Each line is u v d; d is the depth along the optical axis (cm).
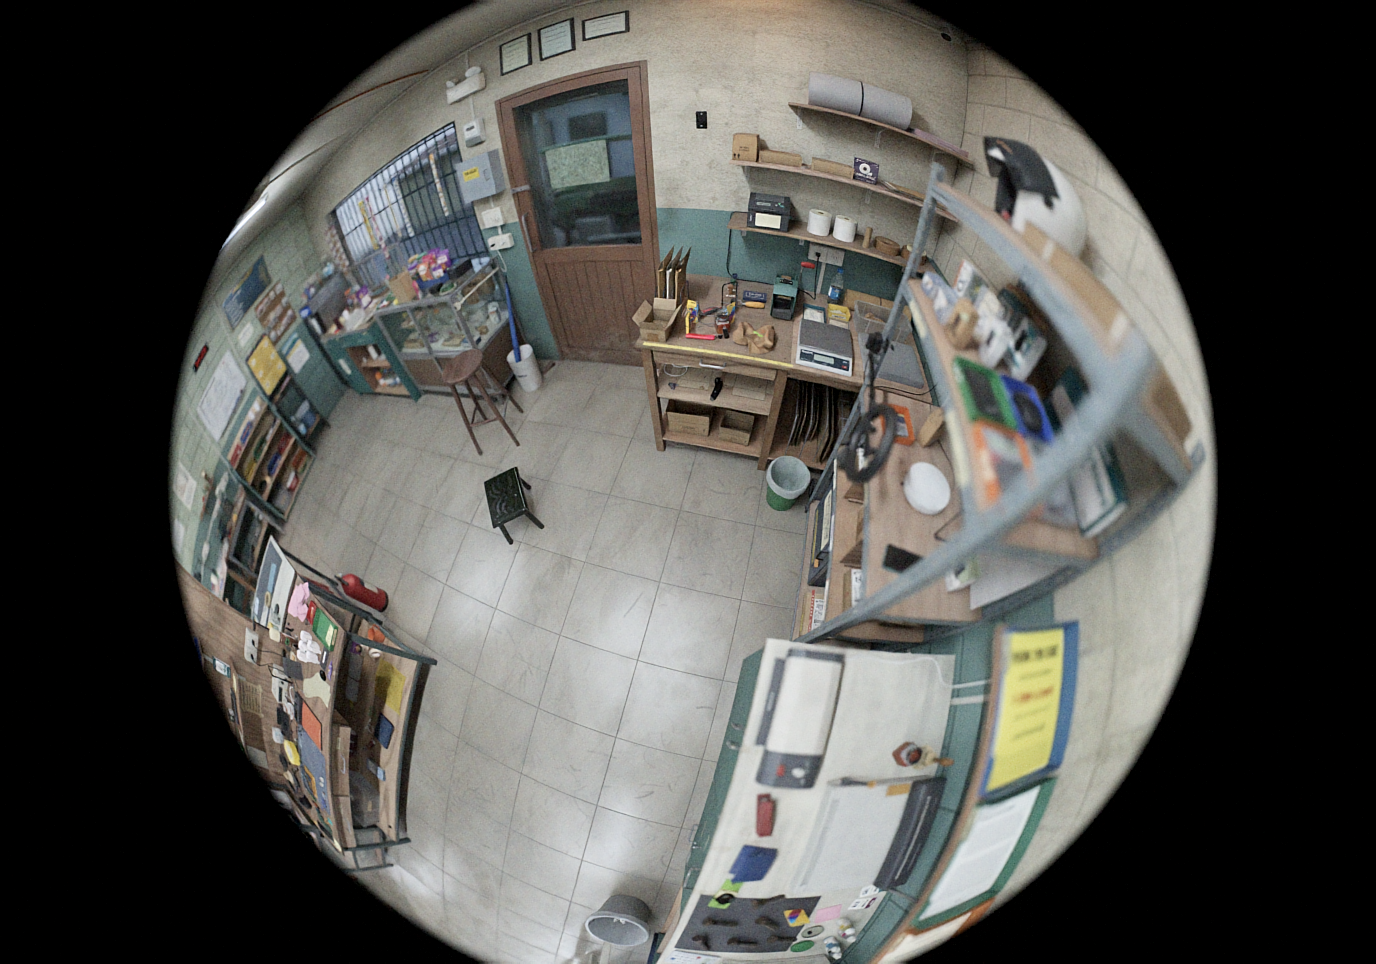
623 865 96.5
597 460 214.8
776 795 66.4
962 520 89.9
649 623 166.3
